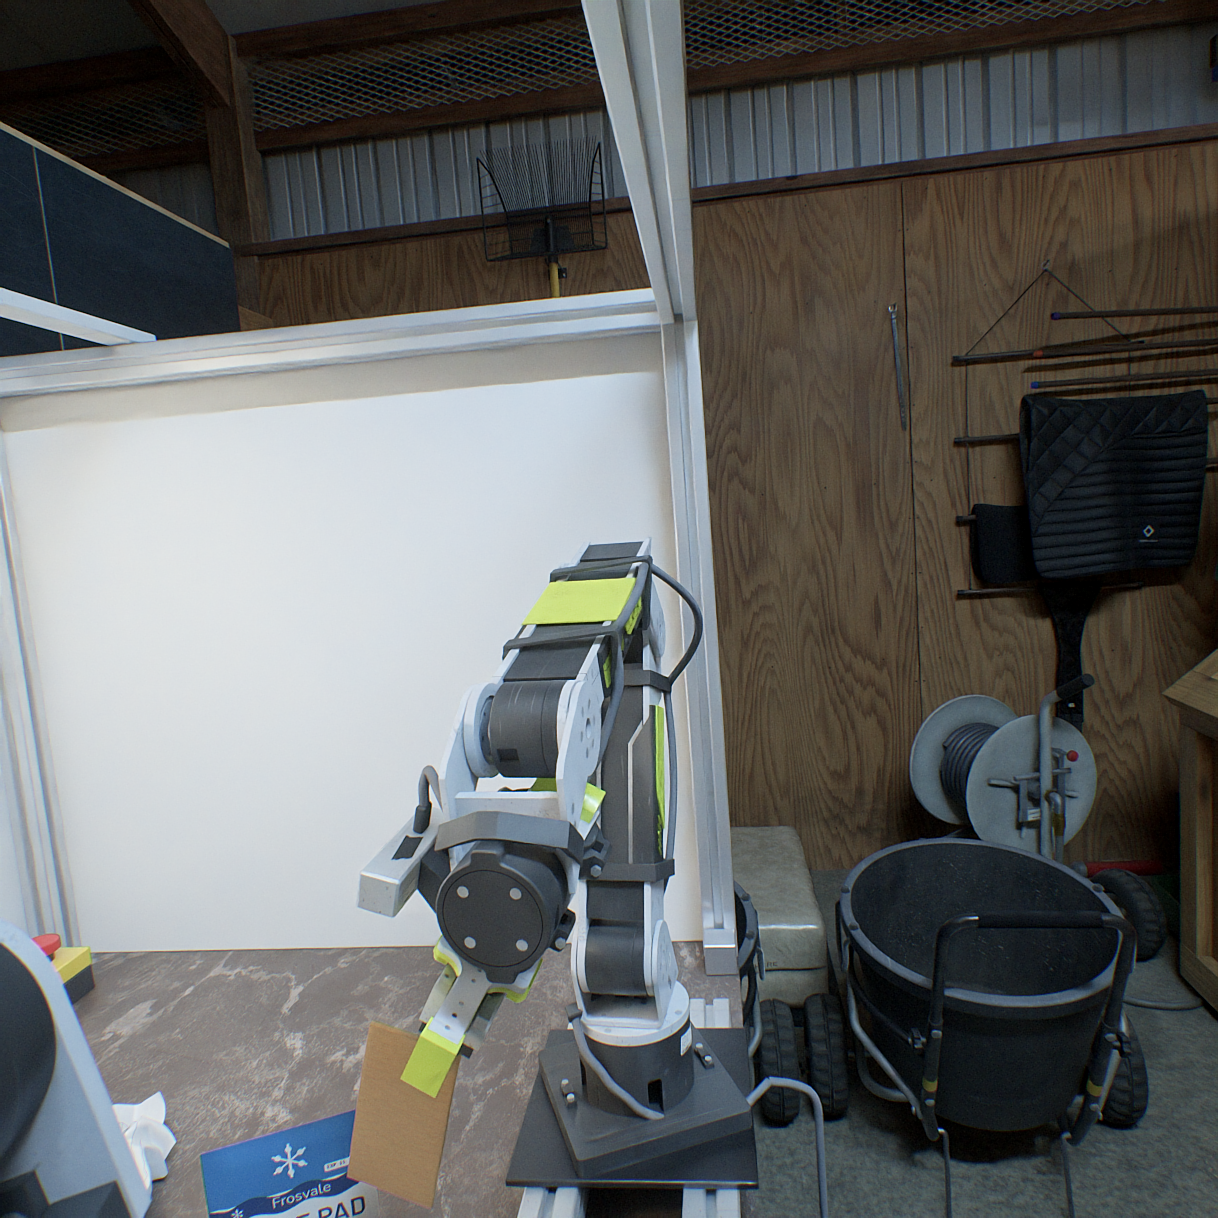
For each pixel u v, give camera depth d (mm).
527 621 597
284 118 3298
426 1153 586
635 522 1005
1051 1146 1845
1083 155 2910
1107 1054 1518
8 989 165
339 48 3225
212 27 3136
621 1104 671
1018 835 2510
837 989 2460
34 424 1069
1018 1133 1889
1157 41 2984
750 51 3078
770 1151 1892
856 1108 2004
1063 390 2989
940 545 3102
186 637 1082
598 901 676
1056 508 2788
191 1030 948
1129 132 3028
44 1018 171
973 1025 1585
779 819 3296
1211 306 2901
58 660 1104
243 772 1096
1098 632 3072
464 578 1035
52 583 1092
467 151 3316
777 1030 1935
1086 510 2750
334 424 1029
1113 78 3014
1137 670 3071
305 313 3285
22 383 1022
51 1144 177
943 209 2967
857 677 3195
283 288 3283
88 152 3409
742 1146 652
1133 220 2899
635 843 673
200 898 1124
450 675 1051
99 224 1521
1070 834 2536
